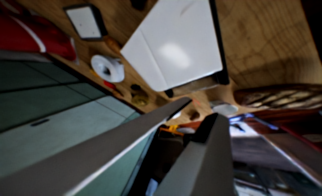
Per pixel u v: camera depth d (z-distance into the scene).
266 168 2.213
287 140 1.025
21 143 0.755
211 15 0.109
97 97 1.601
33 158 0.742
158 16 0.126
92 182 0.873
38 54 1.461
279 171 2.091
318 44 0.491
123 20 0.217
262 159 1.880
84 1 0.213
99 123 1.287
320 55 0.414
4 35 0.217
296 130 0.883
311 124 0.882
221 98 0.304
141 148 1.467
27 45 0.257
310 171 0.776
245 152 1.880
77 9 0.212
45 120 0.949
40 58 1.435
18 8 0.269
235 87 0.258
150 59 0.183
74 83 1.494
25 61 1.257
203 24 0.117
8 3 0.267
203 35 0.126
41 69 1.325
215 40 0.126
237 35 0.174
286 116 0.902
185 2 0.108
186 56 0.155
